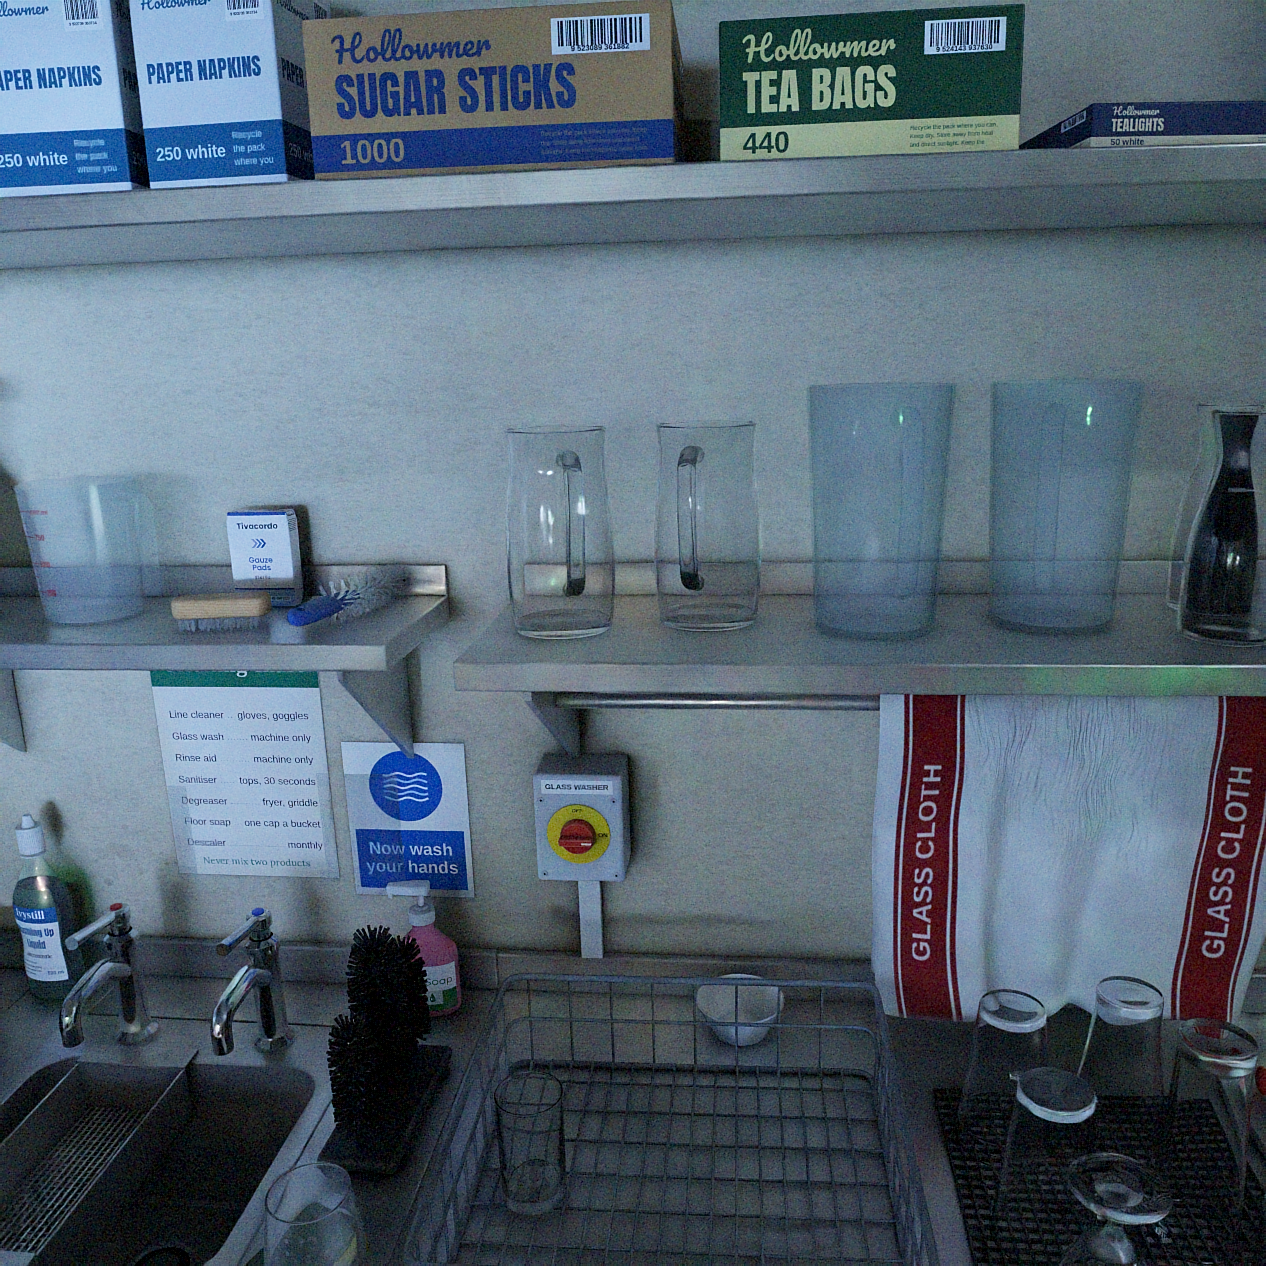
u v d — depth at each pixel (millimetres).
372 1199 1012
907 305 1111
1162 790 1048
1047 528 1153
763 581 1190
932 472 1150
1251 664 893
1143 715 1047
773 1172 1034
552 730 1115
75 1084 1209
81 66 926
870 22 856
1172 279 1079
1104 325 1096
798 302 1121
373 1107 1031
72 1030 1134
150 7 916
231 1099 1220
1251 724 1034
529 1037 1252
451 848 1318
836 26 861
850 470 1158
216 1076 1216
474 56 865
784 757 1247
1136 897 1076
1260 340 1085
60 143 942
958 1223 966
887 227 1041
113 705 1317
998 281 1096
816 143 884
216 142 937
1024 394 1121
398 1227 978
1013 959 1116
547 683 956
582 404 1169
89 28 918
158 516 1250
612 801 1205
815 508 1172
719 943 1316
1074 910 1102
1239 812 1057
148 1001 1338
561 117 871
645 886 1306
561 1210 983
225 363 1197
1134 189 812
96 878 1382
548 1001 1321
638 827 1288
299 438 1210
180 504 1243
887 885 1123
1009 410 1127
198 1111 1227
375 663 1032
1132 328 1094
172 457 1230
